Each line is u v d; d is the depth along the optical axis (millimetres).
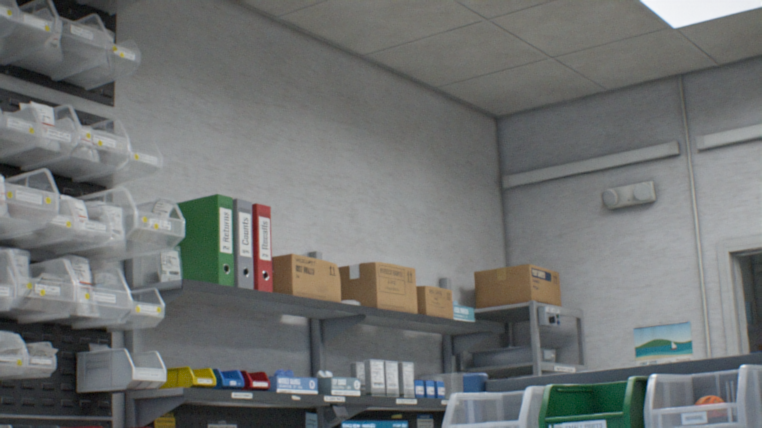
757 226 5224
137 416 3612
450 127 5729
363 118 5088
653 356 5419
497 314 5444
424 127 5517
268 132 4508
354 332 4759
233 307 4070
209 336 4030
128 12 3958
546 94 5802
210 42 4303
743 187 5295
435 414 5128
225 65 4355
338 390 4163
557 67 5401
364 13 4649
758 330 9666
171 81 4087
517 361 5245
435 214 5464
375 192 5068
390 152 5226
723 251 5290
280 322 4371
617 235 5639
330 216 4758
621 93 5752
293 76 4707
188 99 4148
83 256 3605
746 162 5305
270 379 3950
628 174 5658
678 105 5558
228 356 4094
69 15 3713
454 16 4724
